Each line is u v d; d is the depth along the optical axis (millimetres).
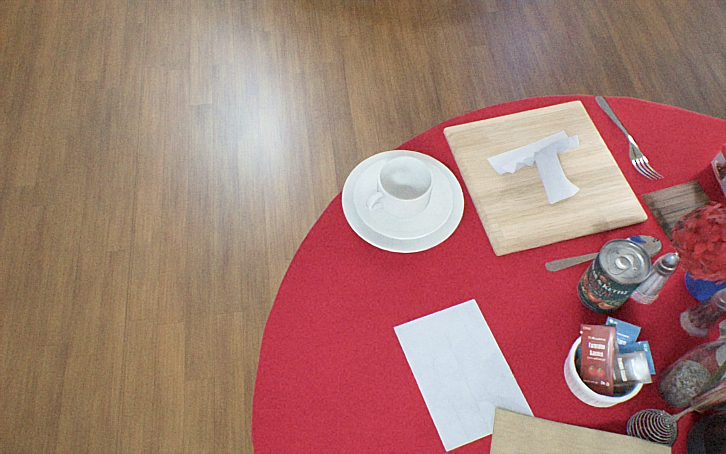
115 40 2216
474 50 2233
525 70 2189
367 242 963
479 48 2238
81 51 2186
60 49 2188
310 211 1880
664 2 2379
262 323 1698
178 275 1764
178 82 2125
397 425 826
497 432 820
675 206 999
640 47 2257
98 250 1799
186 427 1557
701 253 647
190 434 1549
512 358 875
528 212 983
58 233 1824
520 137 1058
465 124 1073
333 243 960
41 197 1884
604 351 826
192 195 1899
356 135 2030
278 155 1982
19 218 1846
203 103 2082
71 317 1695
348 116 2069
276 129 2034
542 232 965
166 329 1684
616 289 844
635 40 2274
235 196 1901
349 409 835
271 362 864
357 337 885
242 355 1652
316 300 912
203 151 1983
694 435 796
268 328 889
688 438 807
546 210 985
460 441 817
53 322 1687
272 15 2299
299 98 2103
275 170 1953
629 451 795
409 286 927
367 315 902
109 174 1931
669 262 841
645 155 1059
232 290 1745
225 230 1841
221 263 1786
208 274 1768
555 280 938
